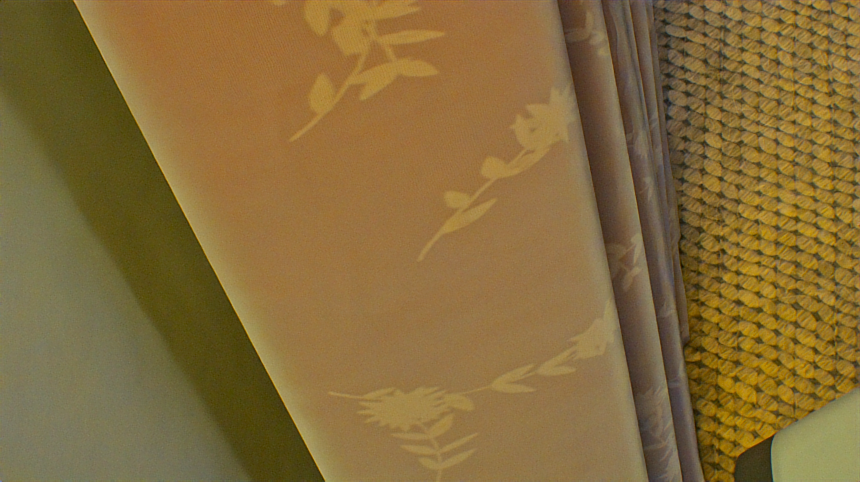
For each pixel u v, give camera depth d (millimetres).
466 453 811
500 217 673
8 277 608
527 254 697
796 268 1449
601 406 811
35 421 625
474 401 776
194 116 597
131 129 713
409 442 796
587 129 773
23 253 619
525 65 610
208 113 597
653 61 1119
